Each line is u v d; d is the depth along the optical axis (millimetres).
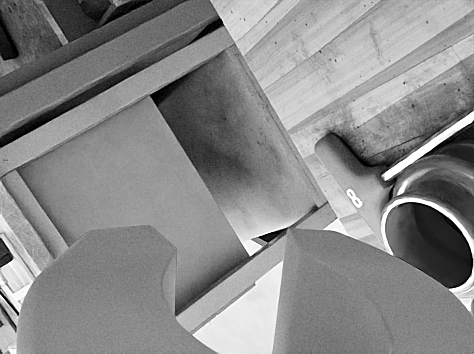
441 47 429
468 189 428
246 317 2870
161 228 1618
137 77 1554
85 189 1545
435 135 458
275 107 581
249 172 1888
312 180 1746
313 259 140
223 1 553
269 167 1805
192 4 1582
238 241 1704
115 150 1582
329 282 135
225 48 1659
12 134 1600
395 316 114
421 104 465
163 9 1588
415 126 480
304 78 535
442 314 115
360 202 542
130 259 135
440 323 113
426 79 451
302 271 145
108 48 1486
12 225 1381
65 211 1522
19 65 1716
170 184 1636
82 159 1547
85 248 143
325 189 595
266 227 1986
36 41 1567
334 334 136
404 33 443
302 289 146
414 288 125
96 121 1505
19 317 112
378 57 470
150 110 1627
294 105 562
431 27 426
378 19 452
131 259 135
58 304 113
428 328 111
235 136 1839
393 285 126
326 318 138
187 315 1565
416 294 122
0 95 1414
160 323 108
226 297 1611
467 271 464
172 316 110
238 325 2974
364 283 126
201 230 1662
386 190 519
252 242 2478
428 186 438
